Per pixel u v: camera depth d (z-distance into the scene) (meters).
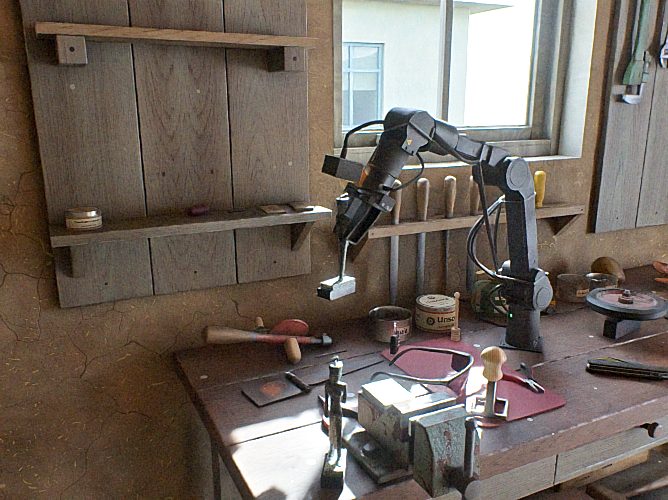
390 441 0.866
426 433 0.765
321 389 1.104
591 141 1.715
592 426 0.998
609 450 1.136
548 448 0.959
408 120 0.962
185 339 1.306
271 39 1.117
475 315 1.479
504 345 1.287
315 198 1.366
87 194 1.128
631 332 1.367
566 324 1.417
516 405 1.036
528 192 1.169
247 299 1.350
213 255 1.268
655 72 1.739
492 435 0.951
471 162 1.042
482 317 1.465
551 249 1.745
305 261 1.369
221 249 1.272
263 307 1.372
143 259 1.204
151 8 1.102
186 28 1.137
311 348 1.287
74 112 1.086
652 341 1.316
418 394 1.084
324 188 1.370
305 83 1.269
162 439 1.338
